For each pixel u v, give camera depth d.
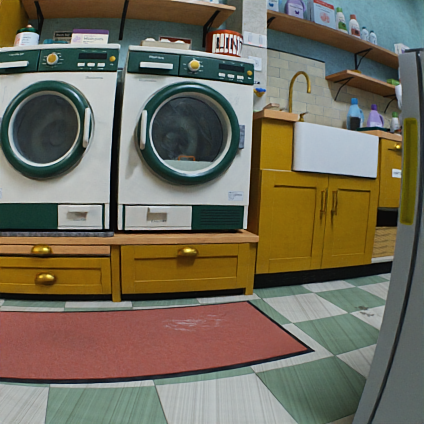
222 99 1.485
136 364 0.972
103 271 1.425
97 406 0.744
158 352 1.061
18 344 0.968
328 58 2.342
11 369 0.814
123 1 1.616
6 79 1.216
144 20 1.908
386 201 1.899
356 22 2.157
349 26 2.173
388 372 0.615
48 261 1.345
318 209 1.746
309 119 2.346
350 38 2.115
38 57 1.240
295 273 1.840
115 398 0.792
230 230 1.693
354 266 1.971
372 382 0.630
